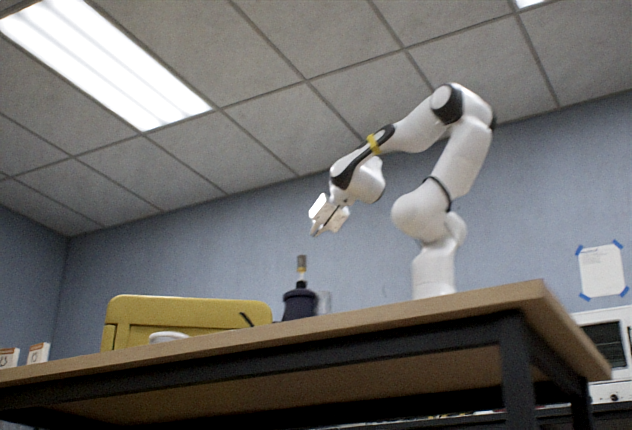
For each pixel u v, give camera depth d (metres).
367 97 4.460
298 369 1.744
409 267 4.635
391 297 4.616
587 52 4.069
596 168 4.295
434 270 1.955
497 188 4.551
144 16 3.832
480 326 1.559
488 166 4.640
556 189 4.364
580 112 4.479
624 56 4.098
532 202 4.405
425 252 1.998
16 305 5.709
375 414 2.282
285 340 1.745
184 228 5.704
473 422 3.399
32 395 2.120
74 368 2.010
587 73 4.237
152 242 5.814
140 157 5.111
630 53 4.074
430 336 1.604
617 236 4.087
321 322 1.690
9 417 2.323
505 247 4.379
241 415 2.513
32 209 5.840
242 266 5.284
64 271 6.182
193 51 4.083
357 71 4.234
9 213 5.824
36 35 3.968
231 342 1.791
